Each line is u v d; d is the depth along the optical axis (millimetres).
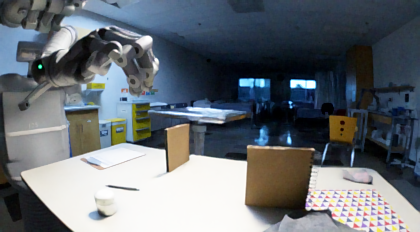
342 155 3085
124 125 3453
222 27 4179
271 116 9992
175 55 5739
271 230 384
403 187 1488
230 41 5374
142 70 284
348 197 496
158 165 851
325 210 418
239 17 3525
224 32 4550
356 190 530
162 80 5219
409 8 1588
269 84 12638
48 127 740
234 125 6800
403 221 288
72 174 627
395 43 2595
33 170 568
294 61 7739
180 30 4390
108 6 2681
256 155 514
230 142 4326
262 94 12890
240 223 443
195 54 7015
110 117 3554
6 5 185
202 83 7773
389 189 480
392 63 2838
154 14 3305
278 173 497
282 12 3077
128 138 3573
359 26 2928
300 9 2828
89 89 2773
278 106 11956
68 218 361
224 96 9852
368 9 2163
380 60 3405
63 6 240
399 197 409
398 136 2415
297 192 482
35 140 662
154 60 335
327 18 2959
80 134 2337
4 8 186
